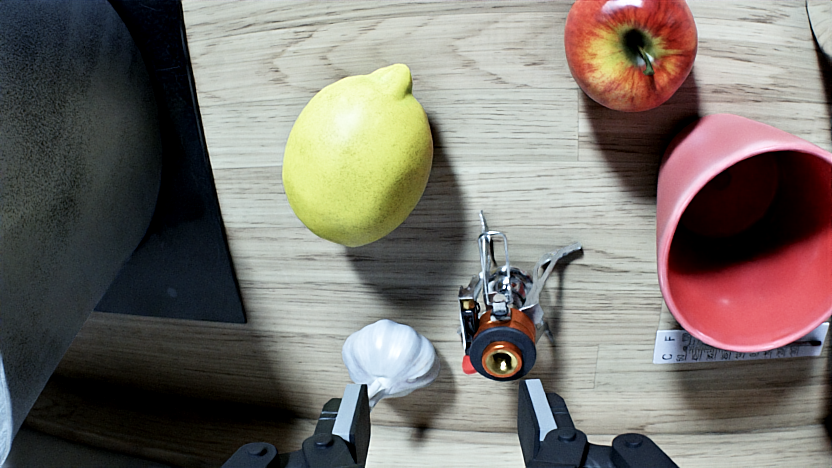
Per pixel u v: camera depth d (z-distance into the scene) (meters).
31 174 0.223
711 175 0.225
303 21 0.322
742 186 0.309
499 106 0.326
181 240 0.406
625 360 0.389
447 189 0.356
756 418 0.393
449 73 0.323
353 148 0.281
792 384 0.373
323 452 0.159
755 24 0.272
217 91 0.352
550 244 0.360
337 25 0.320
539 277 0.372
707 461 0.381
